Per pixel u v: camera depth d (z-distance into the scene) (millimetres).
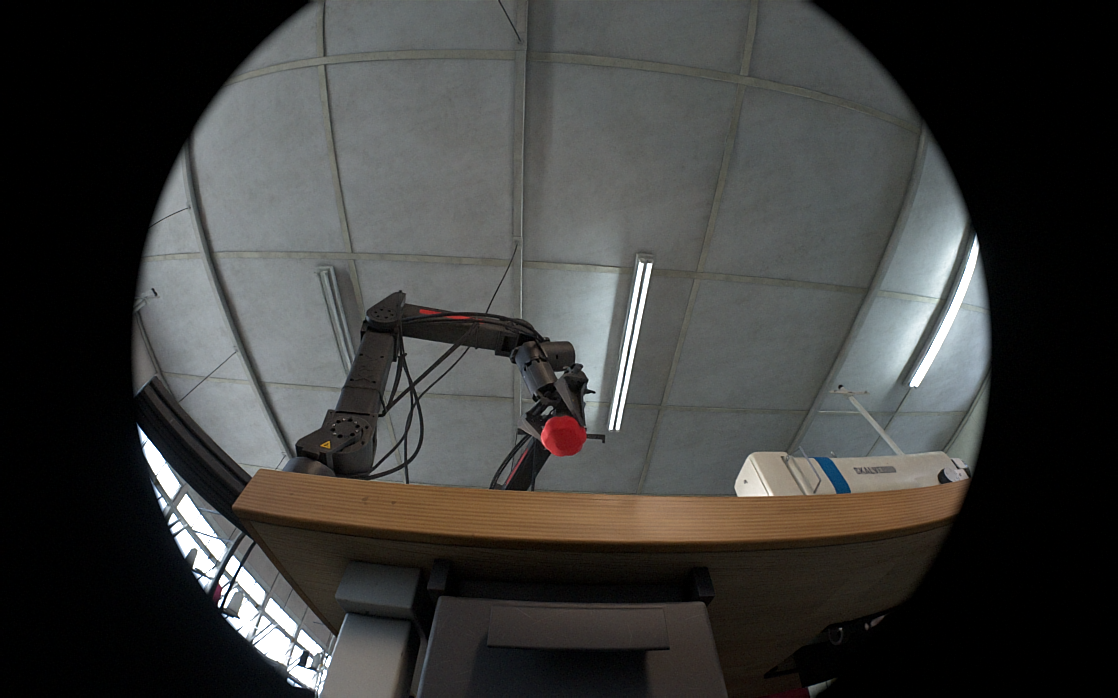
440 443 3403
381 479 3696
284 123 1993
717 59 1851
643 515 254
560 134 2079
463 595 240
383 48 1816
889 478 573
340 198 2243
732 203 2274
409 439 3379
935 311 2651
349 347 2797
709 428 3298
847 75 1833
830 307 2652
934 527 249
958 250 2362
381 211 2302
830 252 2427
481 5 1723
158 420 241
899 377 3008
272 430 3287
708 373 2975
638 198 2268
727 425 3280
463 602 224
